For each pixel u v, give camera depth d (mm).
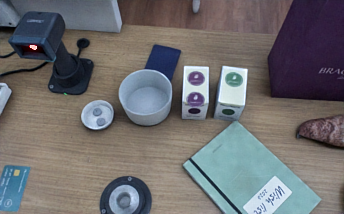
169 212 506
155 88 627
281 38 573
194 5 1947
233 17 1984
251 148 545
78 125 593
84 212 510
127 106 607
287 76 542
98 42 700
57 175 543
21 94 633
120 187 511
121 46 692
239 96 529
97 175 541
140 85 619
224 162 533
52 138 580
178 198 517
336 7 391
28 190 531
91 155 561
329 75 528
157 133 579
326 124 530
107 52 684
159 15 2012
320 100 606
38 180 540
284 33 557
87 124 587
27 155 564
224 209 493
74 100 622
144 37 704
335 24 418
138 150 563
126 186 512
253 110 599
